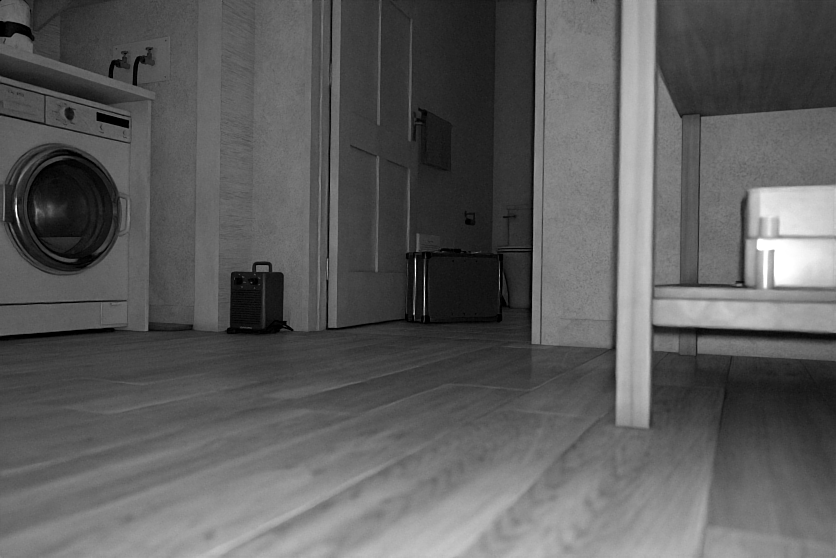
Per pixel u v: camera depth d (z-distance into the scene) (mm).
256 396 1323
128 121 2724
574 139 2369
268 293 2699
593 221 2342
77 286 2532
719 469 862
